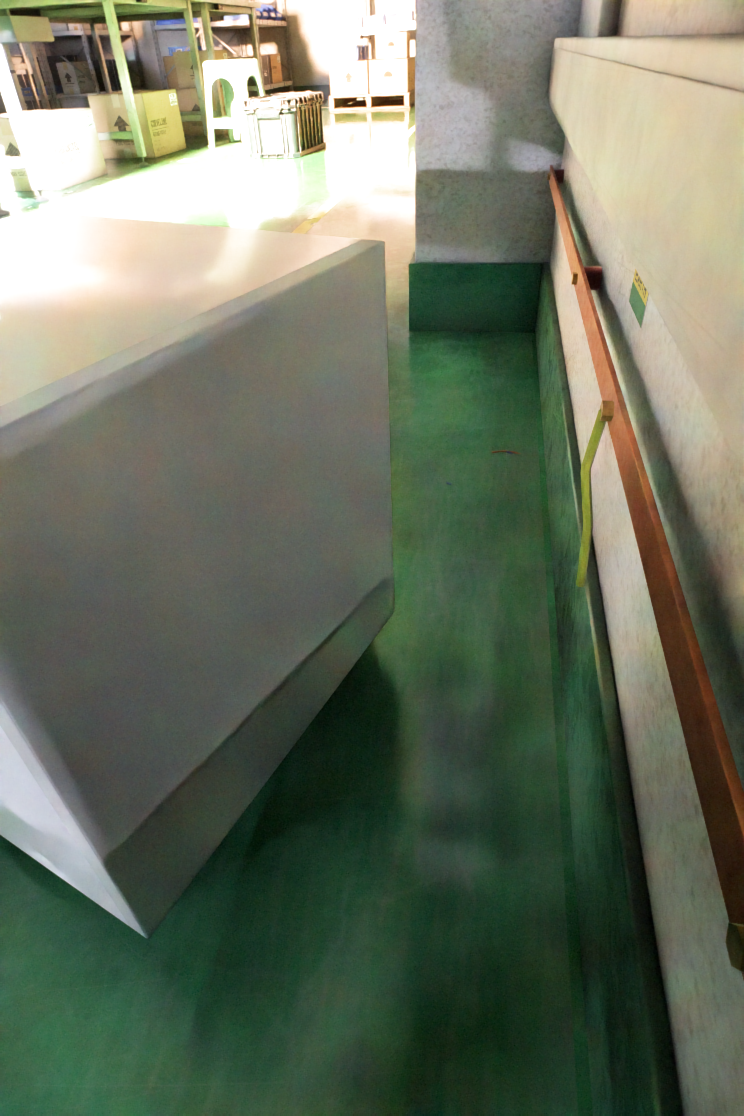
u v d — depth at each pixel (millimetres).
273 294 355
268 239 459
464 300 1344
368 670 646
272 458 396
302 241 450
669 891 305
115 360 287
